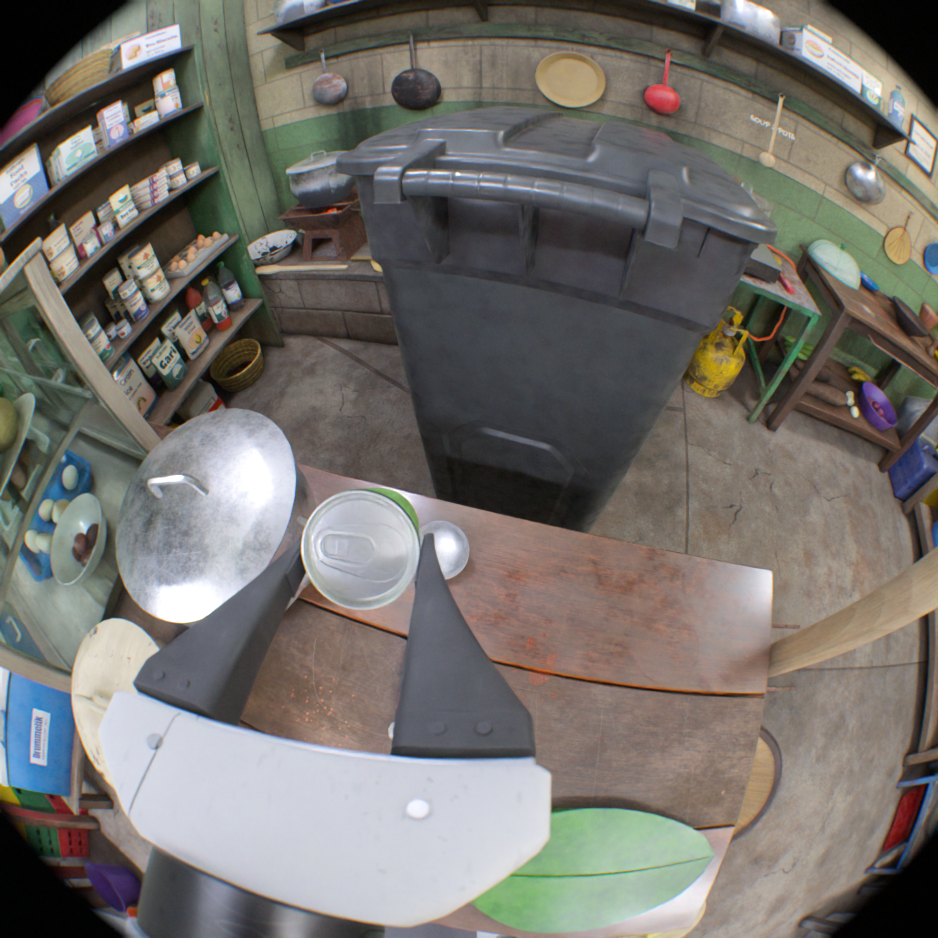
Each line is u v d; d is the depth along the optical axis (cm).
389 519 17.6
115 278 92.3
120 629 29.4
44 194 40.4
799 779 80.7
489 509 116.2
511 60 104.1
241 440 38.2
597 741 36.8
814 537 134.4
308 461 158.0
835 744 84.3
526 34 89.7
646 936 38.9
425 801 6.8
